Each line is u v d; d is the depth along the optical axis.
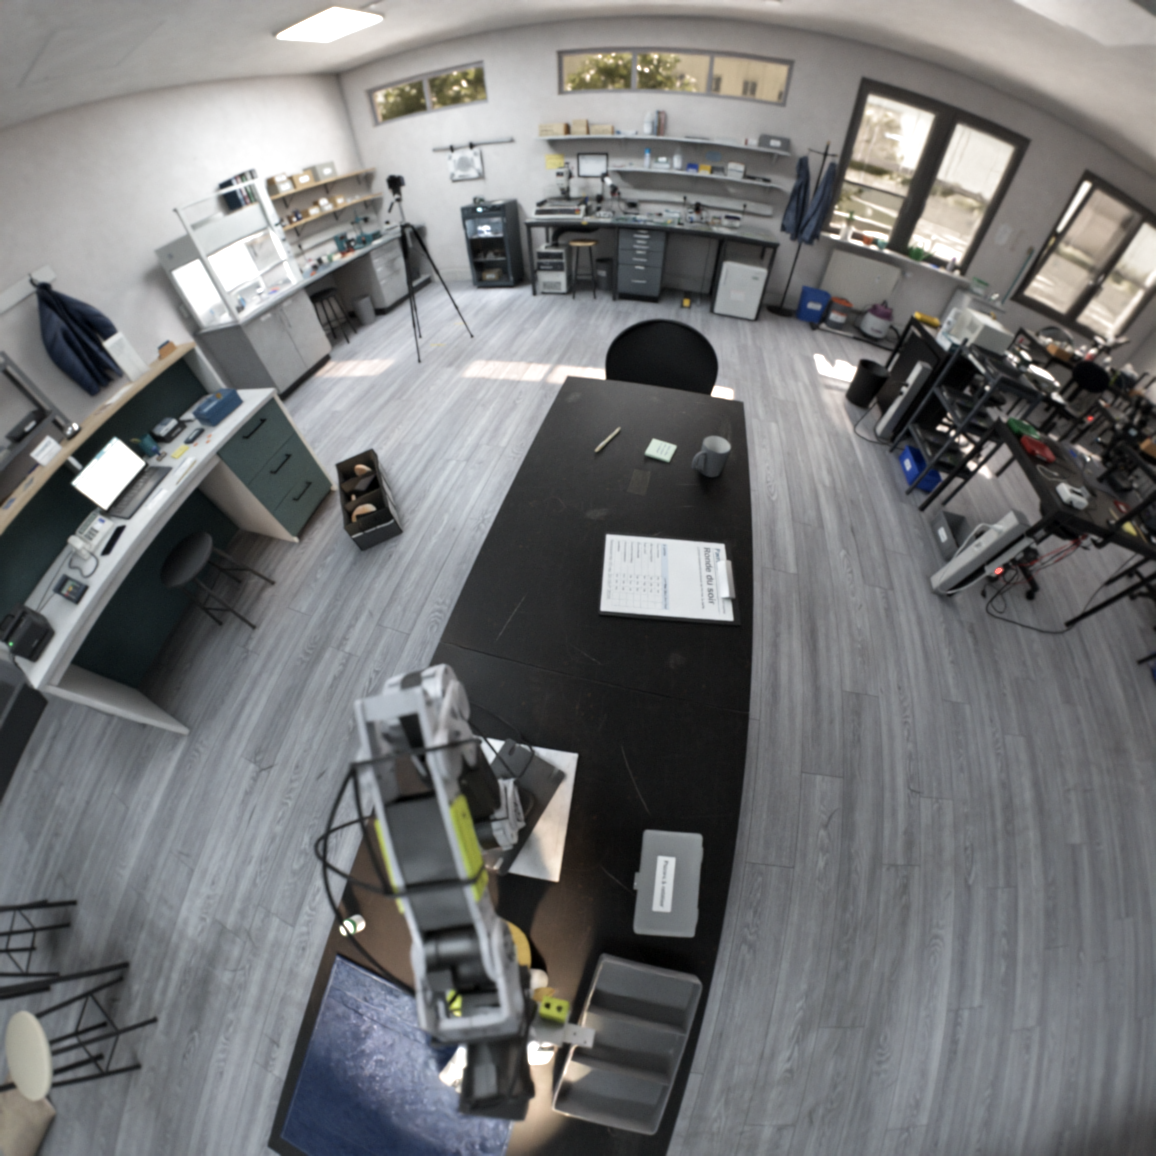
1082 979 0.566
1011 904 0.829
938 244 2.425
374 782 0.269
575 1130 0.315
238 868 1.051
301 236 2.816
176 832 1.091
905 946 0.849
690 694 0.712
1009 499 1.980
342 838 1.151
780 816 1.163
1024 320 2.532
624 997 0.437
